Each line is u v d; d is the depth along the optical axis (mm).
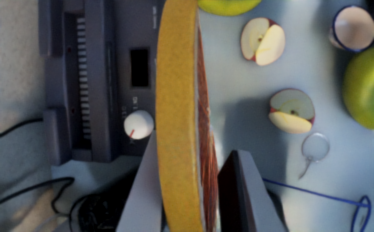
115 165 445
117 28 329
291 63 356
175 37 66
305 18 341
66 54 323
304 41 347
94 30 304
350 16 304
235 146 393
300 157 375
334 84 347
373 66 255
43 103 454
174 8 72
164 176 64
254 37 330
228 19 365
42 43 295
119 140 355
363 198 352
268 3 349
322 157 367
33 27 410
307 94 358
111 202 294
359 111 277
